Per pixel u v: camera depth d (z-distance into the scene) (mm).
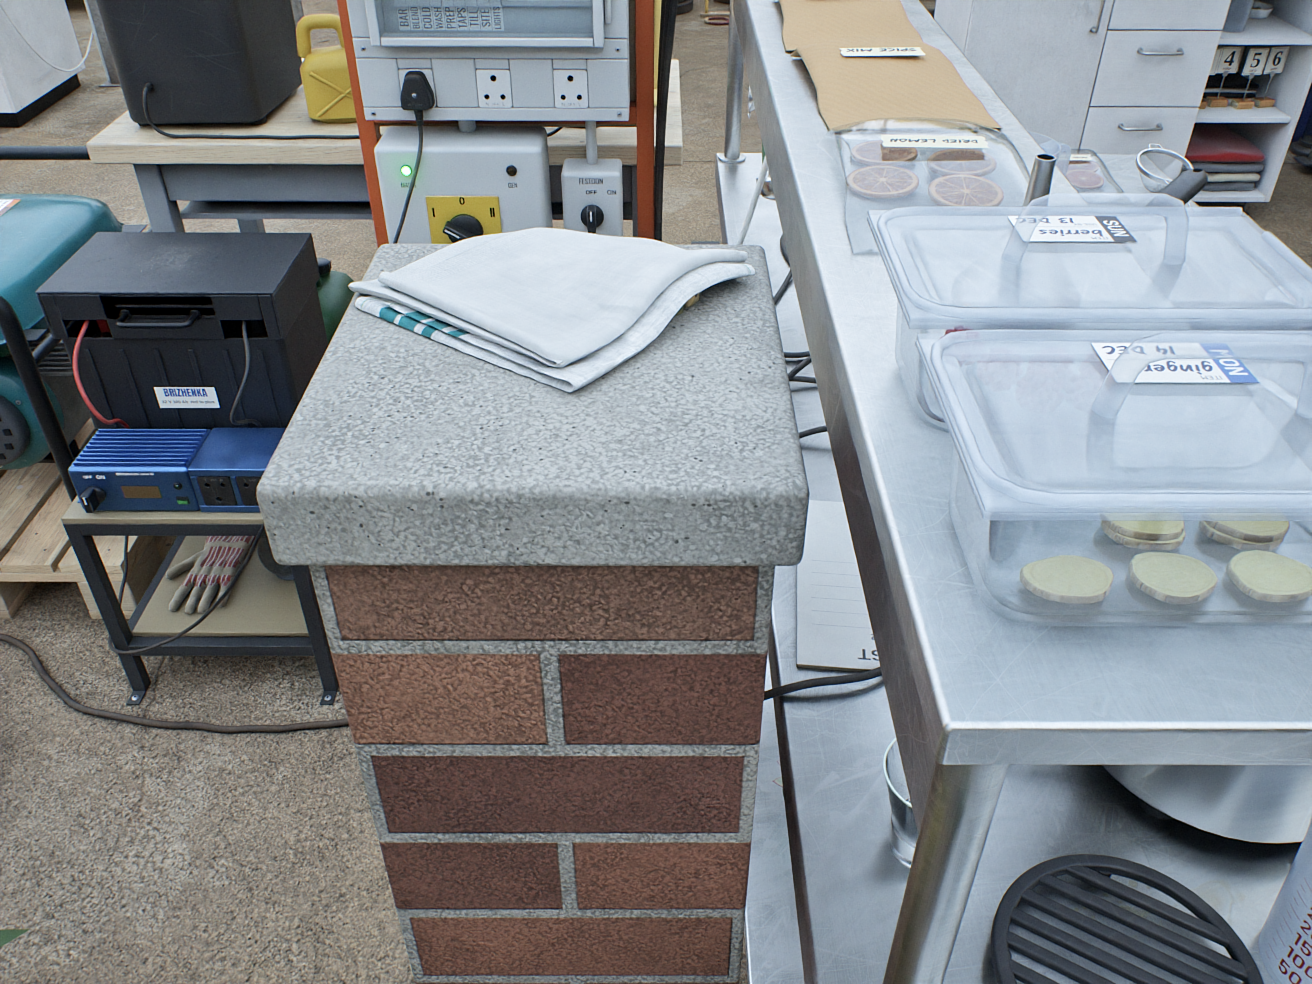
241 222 2442
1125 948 624
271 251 1798
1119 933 629
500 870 705
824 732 773
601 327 609
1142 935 648
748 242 1459
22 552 2099
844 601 878
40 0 4673
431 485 507
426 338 621
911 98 838
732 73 1630
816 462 1043
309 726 1923
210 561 2072
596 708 611
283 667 2052
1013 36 3419
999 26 3401
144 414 1814
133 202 3903
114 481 1728
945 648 366
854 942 643
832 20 1019
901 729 468
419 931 747
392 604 563
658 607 565
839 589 890
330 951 1591
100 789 1823
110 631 1907
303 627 1954
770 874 1415
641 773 646
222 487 1736
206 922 1627
